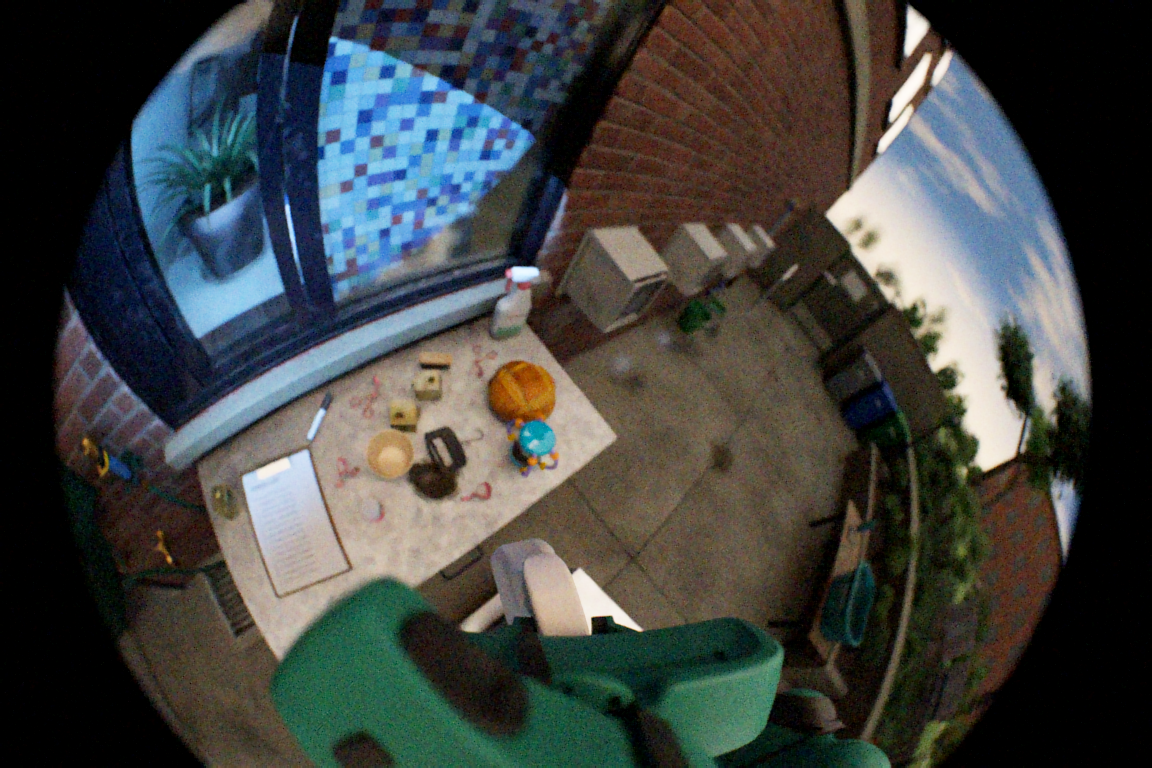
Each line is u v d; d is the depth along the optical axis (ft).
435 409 2.620
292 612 1.380
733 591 5.860
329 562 1.703
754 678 0.252
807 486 8.606
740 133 2.956
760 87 2.142
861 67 1.616
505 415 2.660
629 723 0.164
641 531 5.831
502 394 2.621
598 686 0.277
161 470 1.068
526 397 2.632
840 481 9.749
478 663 0.169
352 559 1.804
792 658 5.057
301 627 1.358
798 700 0.614
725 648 0.359
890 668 3.188
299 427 2.040
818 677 4.164
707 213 4.824
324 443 2.089
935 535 6.341
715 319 10.710
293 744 1.414
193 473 1.481
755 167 4.144
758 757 0.493
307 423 2.086
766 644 0.311
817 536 7.774
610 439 3.152
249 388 1.658
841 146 5.451
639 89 1.737
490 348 3.126
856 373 11.065
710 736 0.228
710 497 6.846
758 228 7.469
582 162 2.273
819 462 9.559
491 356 3.086
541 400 2.701
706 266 4.715
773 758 0.450
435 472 2.376
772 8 0.880
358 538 1.897
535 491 2.625
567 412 3.113
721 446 7.754
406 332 2.516
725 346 10.101
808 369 12.680
